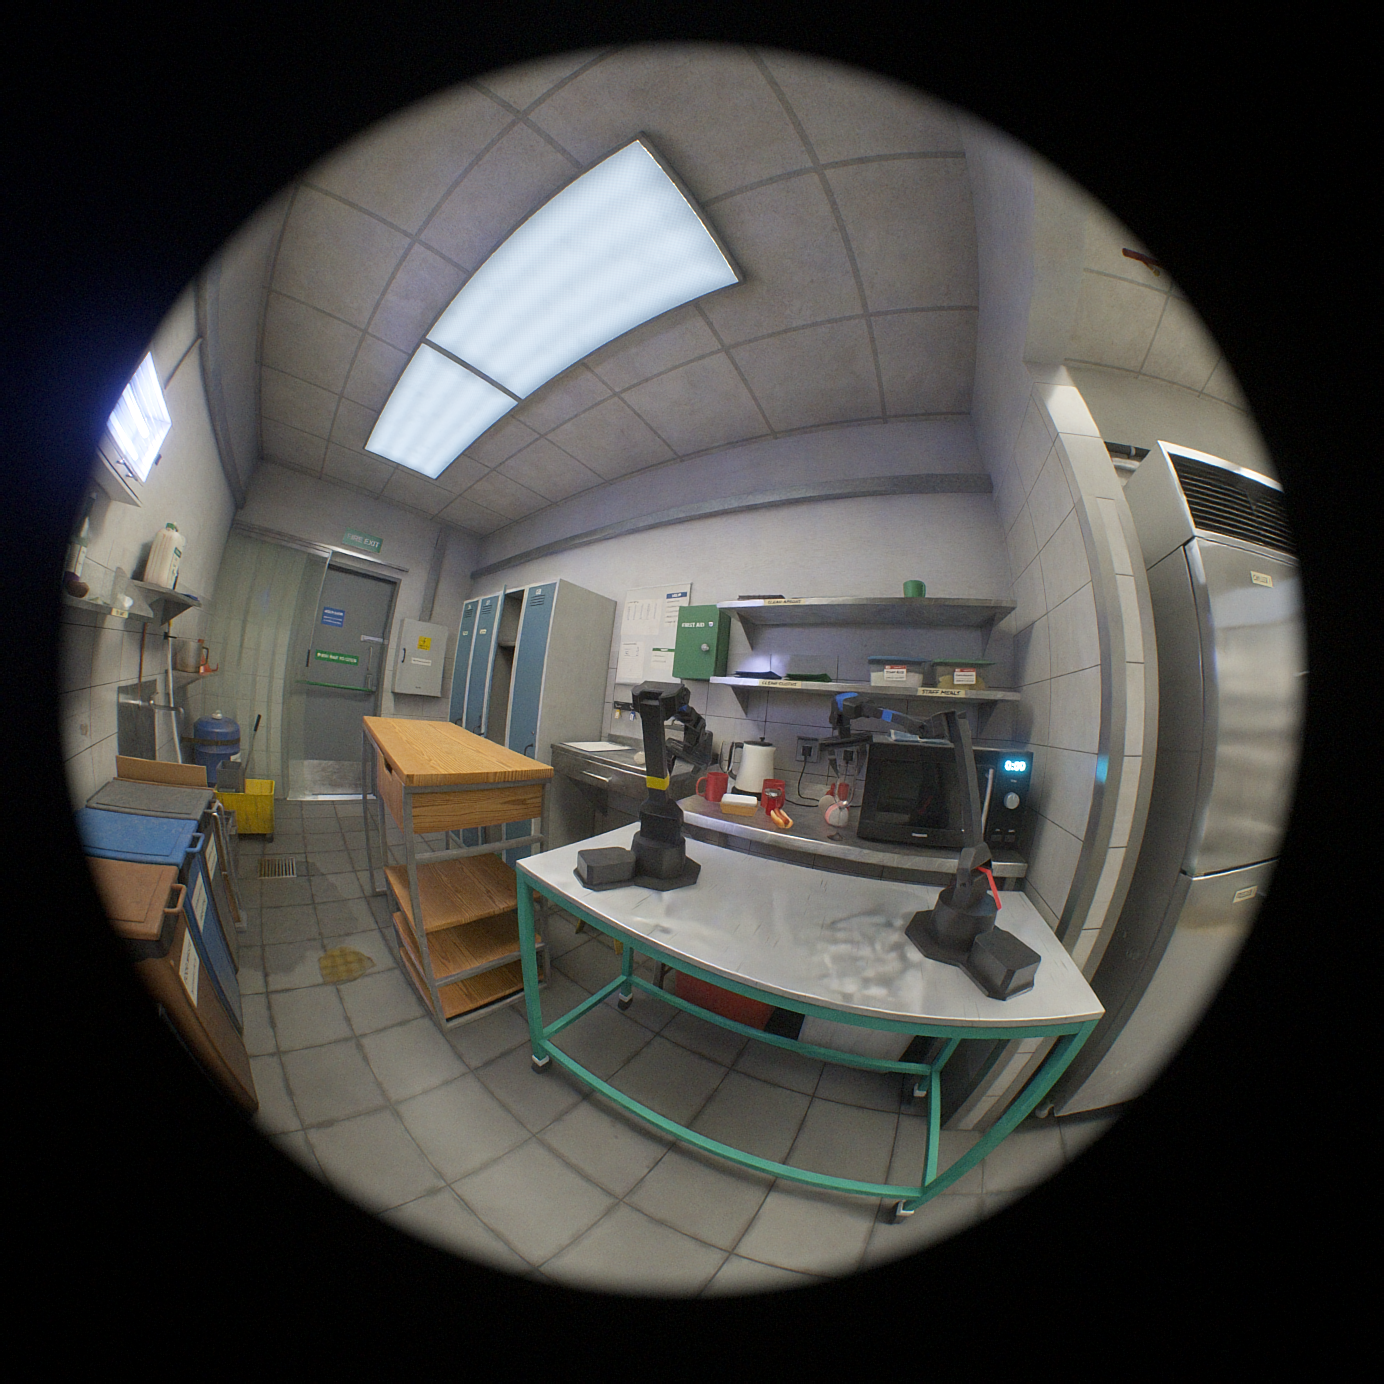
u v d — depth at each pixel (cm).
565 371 120.7
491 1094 45.8
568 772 153.1
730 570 171.0
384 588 250.4
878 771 86.4
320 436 128.2
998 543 105.1
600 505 231.4
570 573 236.8
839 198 36.9
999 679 102.5
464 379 116.2
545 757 166.4
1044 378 44.5
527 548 275.1
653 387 137.1
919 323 73.9
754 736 154.0
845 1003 32.4
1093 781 42.1
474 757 104.1
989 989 25.9
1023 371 49.5
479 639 209.6
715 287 77.9
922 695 96.8
